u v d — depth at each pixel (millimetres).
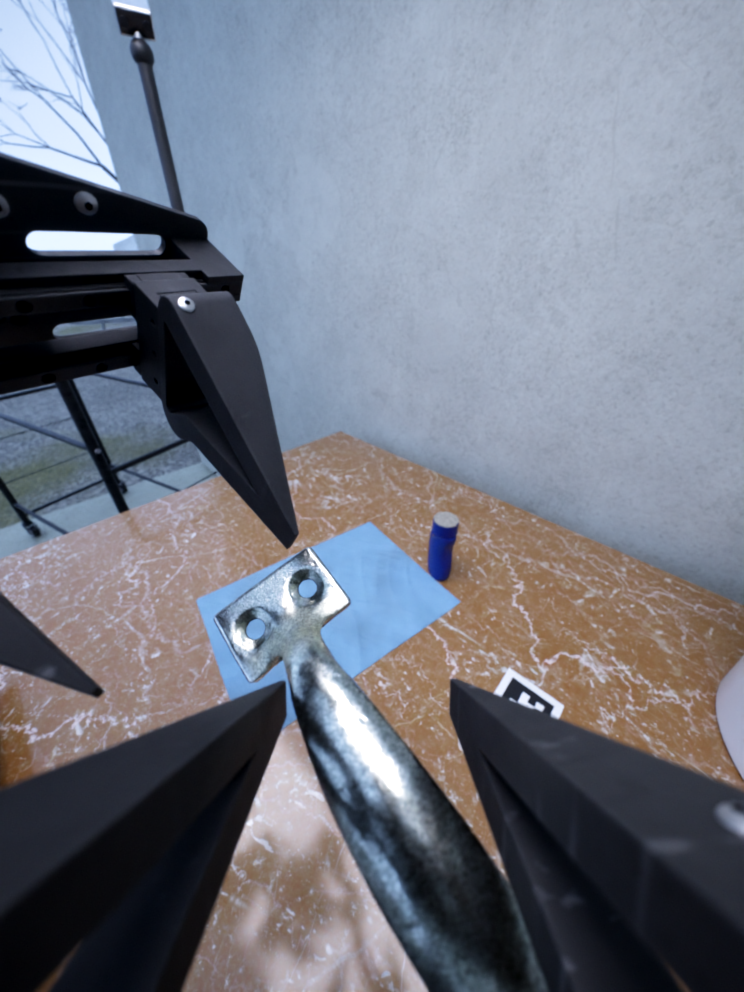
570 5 431
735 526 517
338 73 683
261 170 944
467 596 510
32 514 1649
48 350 104
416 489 758
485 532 636
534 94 490
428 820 62
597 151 467
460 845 61
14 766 328
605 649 440
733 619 479
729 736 343
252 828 294
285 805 308
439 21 534
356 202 770
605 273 512
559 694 392
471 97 544
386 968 234
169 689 392
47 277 88
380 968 234
